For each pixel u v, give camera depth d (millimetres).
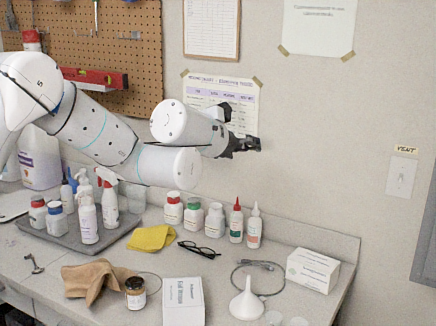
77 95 799
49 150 1721
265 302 1128
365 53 1106
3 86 626
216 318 1068
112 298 1131
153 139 1561
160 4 1346
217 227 1406
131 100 1525
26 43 1591
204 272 1247
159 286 1183
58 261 1283
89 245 1364
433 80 1046
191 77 1393
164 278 1110
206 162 1474
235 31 1252
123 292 1156
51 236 1358
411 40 1042
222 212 1484
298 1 1147
